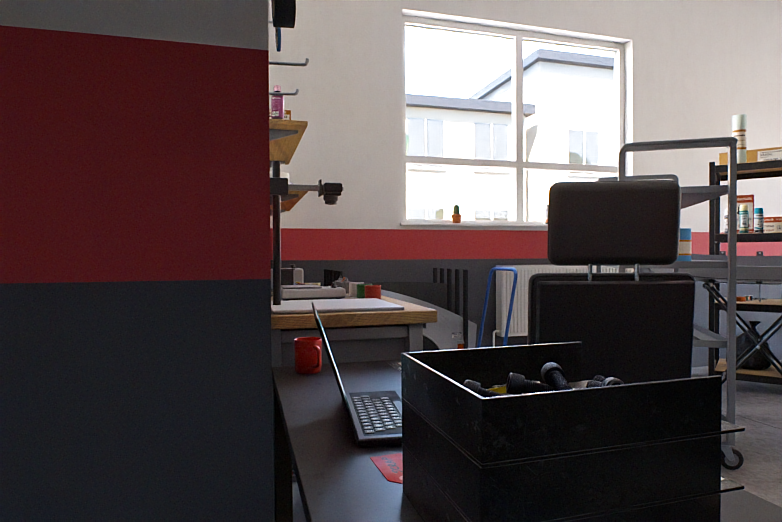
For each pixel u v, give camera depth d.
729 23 5.028
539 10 4.450
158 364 0.519
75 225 0.497
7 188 0.481
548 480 0.511
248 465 0.544
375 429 0.948
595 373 1.354
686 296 1.317
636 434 0.541
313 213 3.944
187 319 0.526
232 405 0.539
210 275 0.531
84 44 0.496
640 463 0.542
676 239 1.317
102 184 0.503
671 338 1.331
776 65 5.203
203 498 0.532
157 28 0.514
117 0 0.504
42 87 0.487
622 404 0.535
